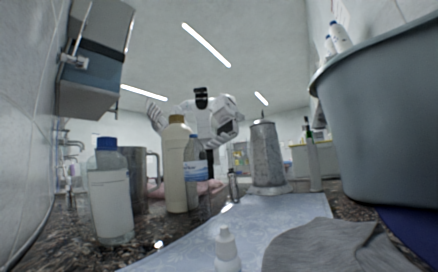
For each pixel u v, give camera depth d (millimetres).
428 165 118
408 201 128
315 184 342
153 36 1630
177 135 334
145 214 302
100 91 399
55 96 333
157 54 1981
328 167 500
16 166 105
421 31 119
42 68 147
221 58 2231
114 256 136
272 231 191
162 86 2947
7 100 89
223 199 391
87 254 124
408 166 129
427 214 119
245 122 6836
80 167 2677
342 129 228
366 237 105
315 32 1340
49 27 143
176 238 197
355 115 195
